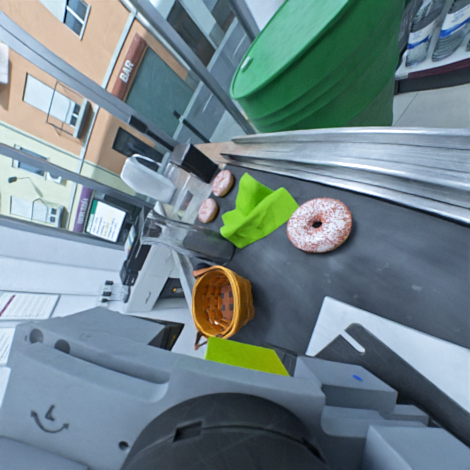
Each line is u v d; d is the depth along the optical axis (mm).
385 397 53
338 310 164
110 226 1000
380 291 150
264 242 288
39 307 828
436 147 136
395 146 165
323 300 190
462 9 449
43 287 943
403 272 140
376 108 452
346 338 152
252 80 474
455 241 117
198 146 788
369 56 326
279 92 417
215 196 489
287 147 301
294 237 211
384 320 133
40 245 1014
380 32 293
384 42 313
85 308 1017
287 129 539
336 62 331
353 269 174
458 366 92
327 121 475
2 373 529
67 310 931
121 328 59
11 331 652
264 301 255
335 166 189
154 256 1010
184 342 1257
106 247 1307
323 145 240
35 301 838
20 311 745
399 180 140
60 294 981
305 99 420
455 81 581
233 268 335
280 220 266
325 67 341
